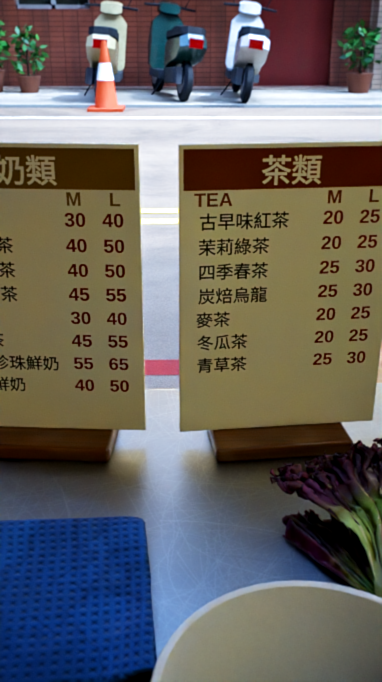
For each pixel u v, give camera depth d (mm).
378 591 384
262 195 498
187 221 499
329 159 494
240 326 533
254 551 457
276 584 256
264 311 531
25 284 522
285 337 541
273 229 508
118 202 496
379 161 499
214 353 539
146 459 549
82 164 488
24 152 487
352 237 517
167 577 436
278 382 554
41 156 487
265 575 437
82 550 438
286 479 469
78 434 558
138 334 532
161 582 432
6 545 441
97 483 522
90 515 489
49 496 508
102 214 500
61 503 501
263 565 445
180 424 558
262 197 499
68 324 532
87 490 514
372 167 500
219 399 554
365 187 504
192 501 503
